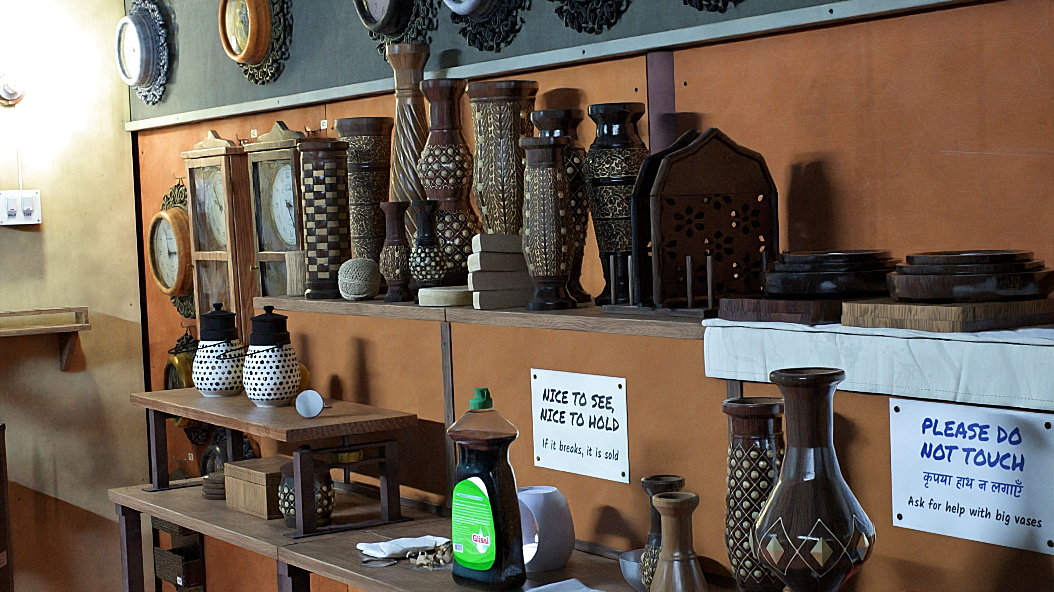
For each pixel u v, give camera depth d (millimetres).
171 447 4671
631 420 2394
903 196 2355
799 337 2084
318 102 3777
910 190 2344
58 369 4624
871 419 2002
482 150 2938
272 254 3795
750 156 2463
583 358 2481
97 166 4671
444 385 2809
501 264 2740
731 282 2452
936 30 2286
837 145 2456
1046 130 2146
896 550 1982
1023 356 1799
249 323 4015
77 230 4644
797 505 1758
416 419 2798
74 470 4657
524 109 2932
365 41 3572
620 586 2272
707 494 2264
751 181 2468
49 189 4598
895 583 1987
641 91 2828
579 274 2817
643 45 2756
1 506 3866
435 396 2844
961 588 1903
